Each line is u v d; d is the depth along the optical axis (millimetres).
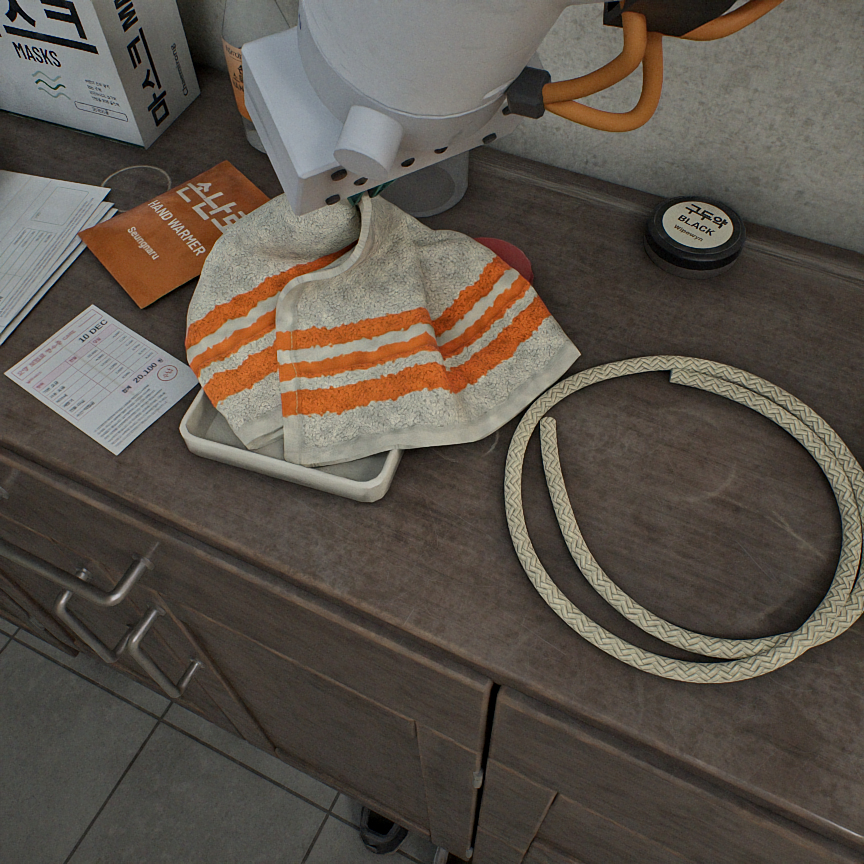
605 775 443
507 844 757
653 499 473
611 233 600
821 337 539
